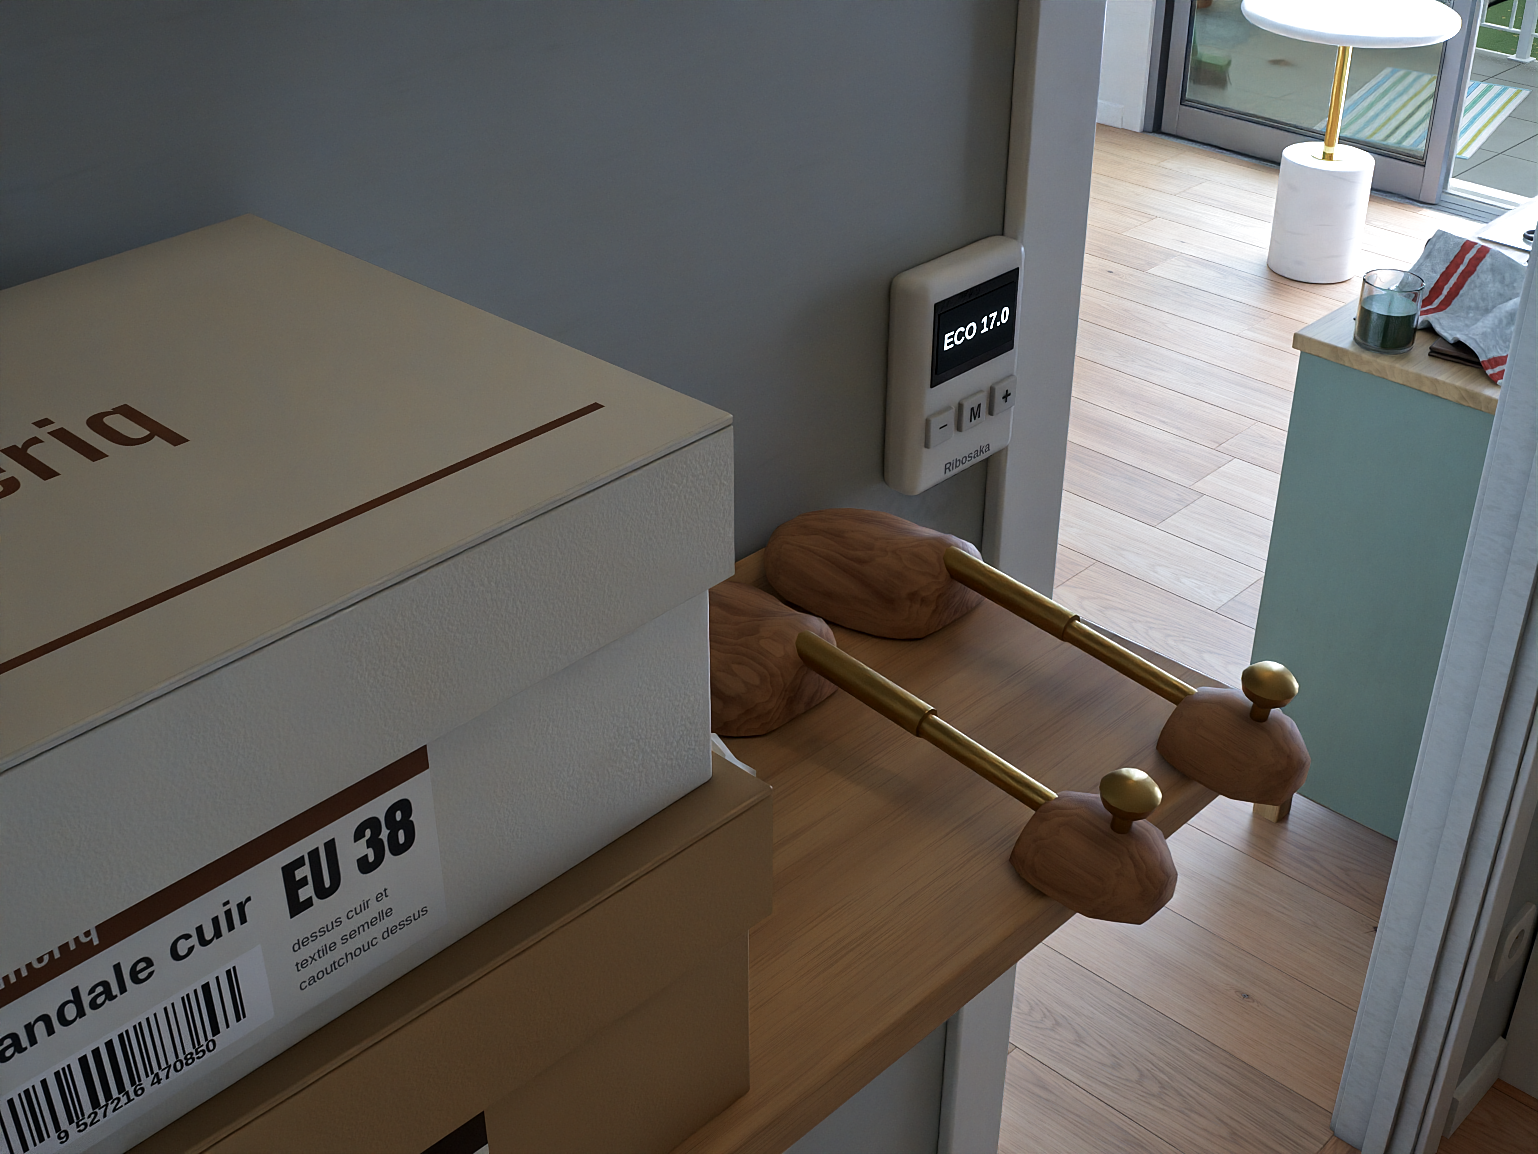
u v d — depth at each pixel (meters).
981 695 0.722
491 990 0.433
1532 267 1.714
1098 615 3.372
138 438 0.424
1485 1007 2.234
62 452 0.418
